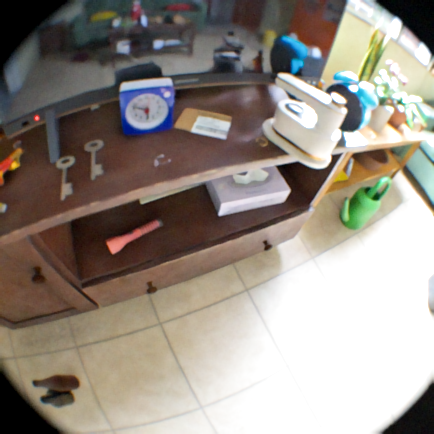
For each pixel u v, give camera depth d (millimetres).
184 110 436
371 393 637
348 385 667
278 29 355
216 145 391
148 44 301
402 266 1021
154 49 314
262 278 896
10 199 272
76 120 393
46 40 198
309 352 748
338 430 546
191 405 598
